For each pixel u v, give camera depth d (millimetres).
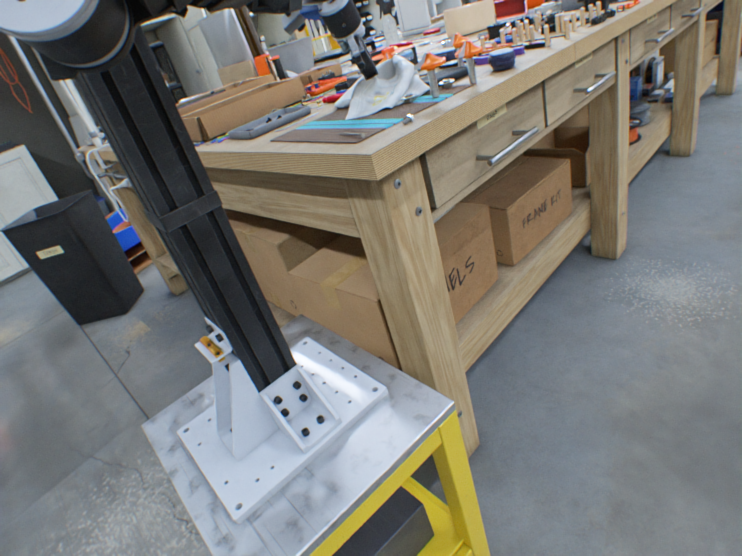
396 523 666
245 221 1312
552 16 1037
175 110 403
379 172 561
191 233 442
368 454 521
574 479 898
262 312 519
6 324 2403
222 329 490
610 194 1364
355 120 725
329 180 732
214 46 1871
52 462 1342
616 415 994
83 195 1950
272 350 541
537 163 1326
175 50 3712
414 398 576
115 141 395
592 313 1292
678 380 1023
